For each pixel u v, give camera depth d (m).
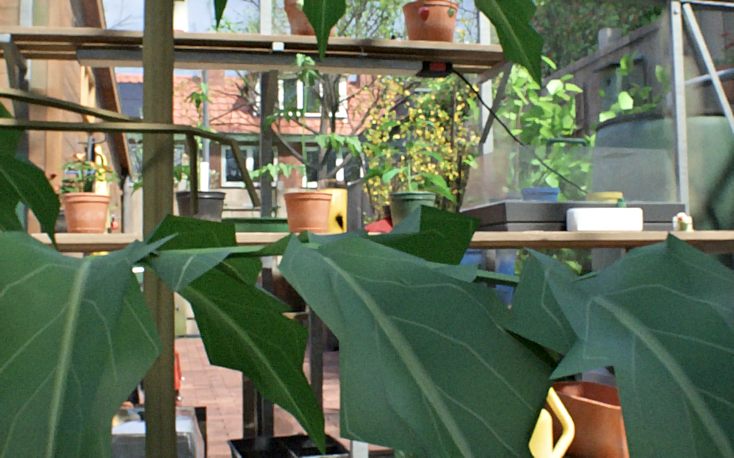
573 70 4.748
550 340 0.138
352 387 0.130
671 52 2.604
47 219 0.283
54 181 4.890
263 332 0.220
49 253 0.169
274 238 1.708
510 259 2.667
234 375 6.640
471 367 0.138
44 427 0.132
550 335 0.138
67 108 0.226
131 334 0.142
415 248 0.201
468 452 0.129
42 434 0.131
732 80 3.174
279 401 0.237
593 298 0.156
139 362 0.138
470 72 2.383
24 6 2.185
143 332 0.142
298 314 2.410
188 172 1.836
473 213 2.157
